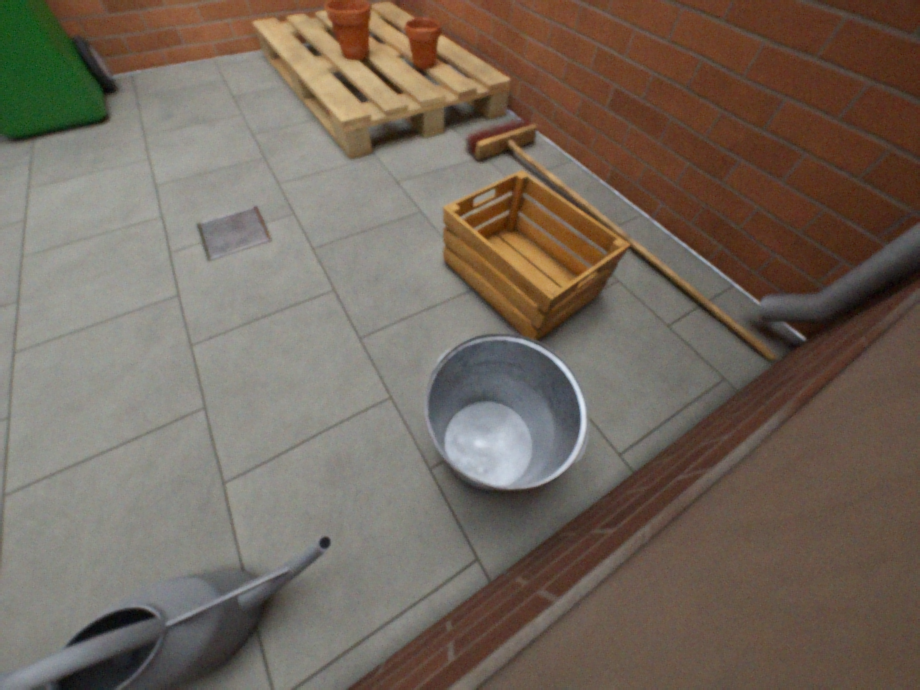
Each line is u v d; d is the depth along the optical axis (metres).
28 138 1.343
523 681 0.255
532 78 1.416
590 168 1.363
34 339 0.867
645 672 0.183
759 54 0.803
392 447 0.765
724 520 0.290
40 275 0.978
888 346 0.440
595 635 0.251
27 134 1.321
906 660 0.109
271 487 0.710
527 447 0.774
